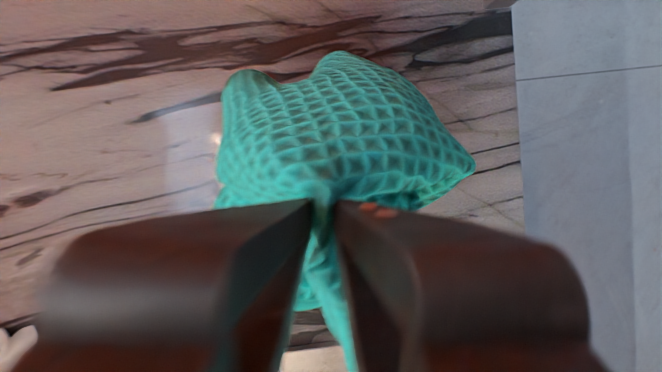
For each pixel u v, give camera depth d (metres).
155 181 0.453
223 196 0.195
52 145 0.441
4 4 0.424
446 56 0.462
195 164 0.454
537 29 1.211
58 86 0.436
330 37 0.451
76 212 0.450
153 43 0.438
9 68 0.430
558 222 1.276
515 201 0.485
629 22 1.229
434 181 0.149
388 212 0.070
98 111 0.441
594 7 1.217
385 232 0.053
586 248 1.292
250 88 0.217
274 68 0.450
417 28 0.456
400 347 0.072
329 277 0.112
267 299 0.081
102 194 0.450
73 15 0.430
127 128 0.445
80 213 0.450
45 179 0.444
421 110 0.168
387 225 0.059
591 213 1.281
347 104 0.150
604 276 1.306
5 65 0.430
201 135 0.451
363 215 0.071
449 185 0.191
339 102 0.152
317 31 0.449
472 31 0.461
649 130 1.268
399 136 0.141
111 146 0.446
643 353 1.343
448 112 0.468
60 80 0.435
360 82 0.171
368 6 0.450
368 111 0.146
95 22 0.432
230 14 0.441
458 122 0.470
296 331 0.481
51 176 0.444
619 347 1.334
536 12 1.206
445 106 0.467
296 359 0.470
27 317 0.457
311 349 0.471
